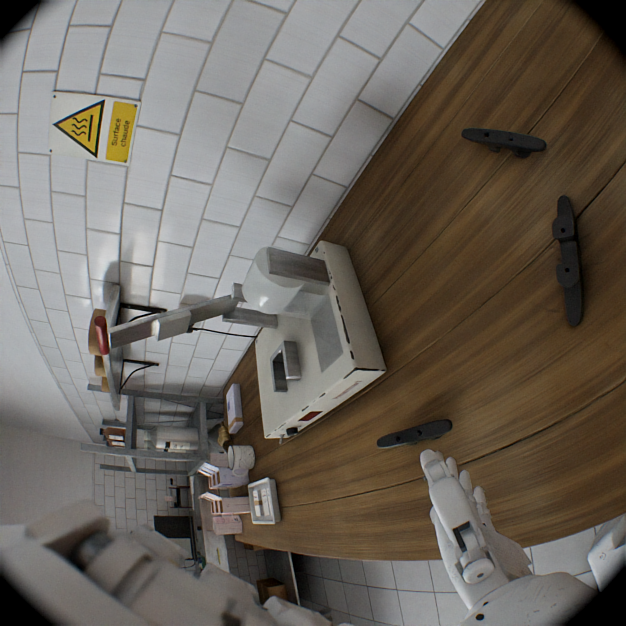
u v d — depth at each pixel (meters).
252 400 1.083
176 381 1.396
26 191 0.500
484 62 0.354
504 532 0.253
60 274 0.735
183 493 2.418
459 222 0.410
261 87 0.483
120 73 0.387
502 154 0.342
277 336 0.770
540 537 0.210
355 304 0.565
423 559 0.340
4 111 0.324
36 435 1.971
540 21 0.230
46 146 0.441
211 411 1.746
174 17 0.331
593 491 0.178
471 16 0.363
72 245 0.670
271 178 0.656
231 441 1.229
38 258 0.664
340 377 0.503
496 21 0.310
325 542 0.555
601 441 0.190
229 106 0.503
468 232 0.394
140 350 1.130
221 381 1.460
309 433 0.696
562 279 0.242
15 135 0.383
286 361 0.629
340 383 0.509
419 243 0.481
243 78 0.462
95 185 0.561
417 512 0.380
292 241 0.823
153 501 2.235
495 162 0.353
